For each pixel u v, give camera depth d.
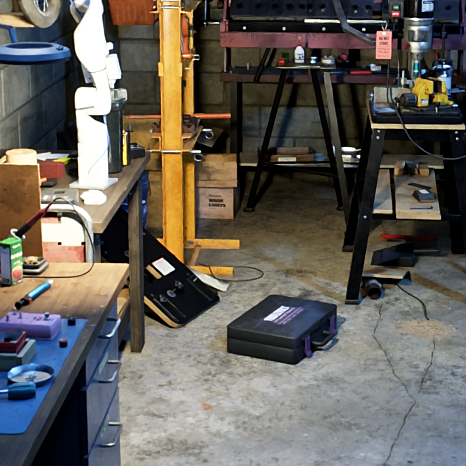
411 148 6.827
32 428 2.153
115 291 2.905
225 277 5.188
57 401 2.284
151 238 4.918
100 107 3.678
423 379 4.119
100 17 3.590
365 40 4.965
